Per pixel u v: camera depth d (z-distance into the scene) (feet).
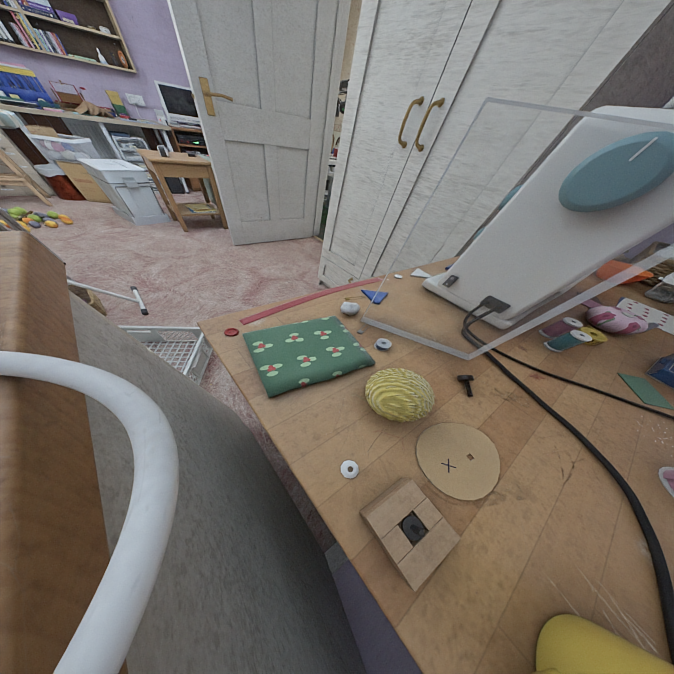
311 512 2.174
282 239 6.843
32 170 6.427
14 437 0.231
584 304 1.481
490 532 0.522
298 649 0.530
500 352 0.992
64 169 6.297
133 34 6.530
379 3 1.896
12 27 5.446
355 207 3.227
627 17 1.168
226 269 5.230
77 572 0.206
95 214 6.462
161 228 6.373
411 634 0.398
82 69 6.572
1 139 5.769
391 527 0.464
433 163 2.199
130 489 0.356
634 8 1.145
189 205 6.398
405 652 0.913
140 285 4.369
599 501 0.604
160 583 0.302
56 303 0.454
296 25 3.535
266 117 4.250
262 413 0.656
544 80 1.472
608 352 1.126
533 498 0.587
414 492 0.516
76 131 7.255
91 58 6.495
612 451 0.720
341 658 0.755
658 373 1.000
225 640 0.344
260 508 0.978
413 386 0.583
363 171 2.831
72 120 7.044
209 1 2.982
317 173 5.680
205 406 1.224
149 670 0.229
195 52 3.235
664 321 1.469
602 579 0.488
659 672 0.316
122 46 6.514
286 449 0.593
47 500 0.220
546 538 0.528
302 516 2.143
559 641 0.389
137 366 0.693
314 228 7.252
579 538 0.537
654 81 1.593
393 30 1.919
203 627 0.322
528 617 0.432
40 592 0.176
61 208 6.448
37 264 0.479
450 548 0.452
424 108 2.012
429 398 0.583
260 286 4.905
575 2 1.263
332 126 5.073
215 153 4.302
